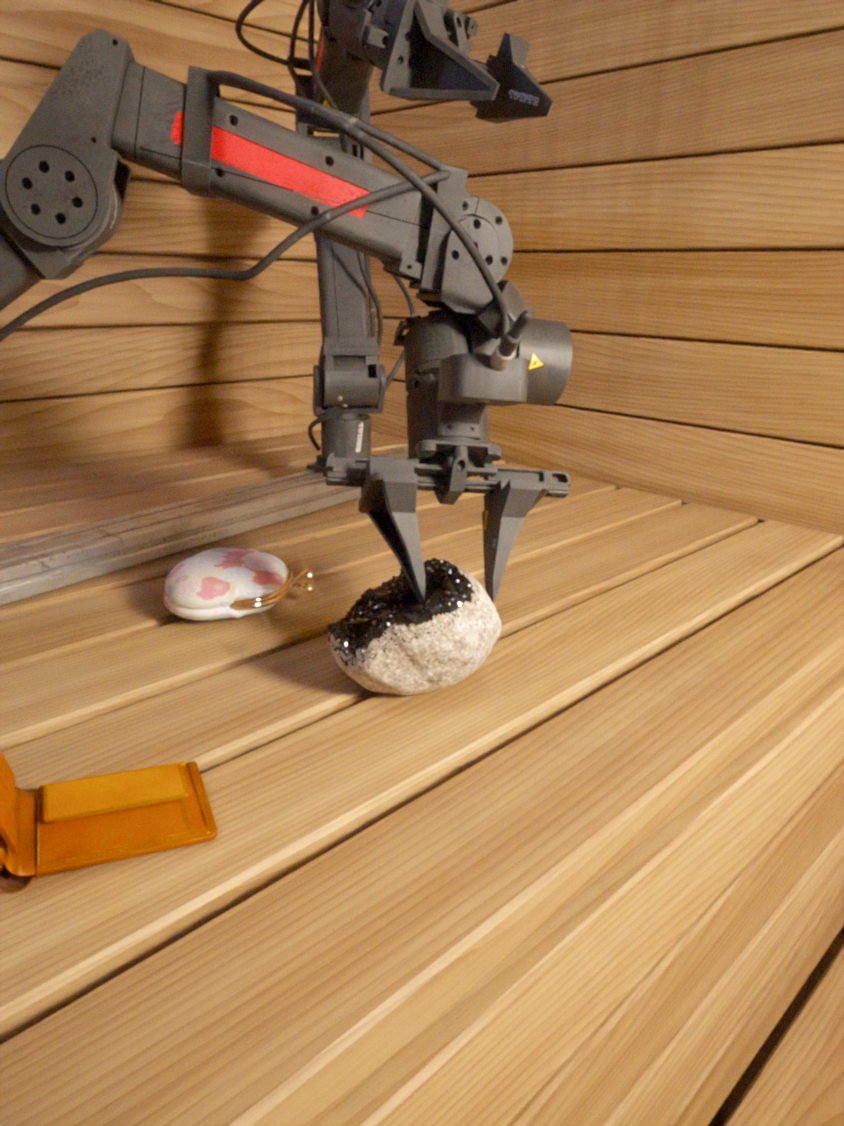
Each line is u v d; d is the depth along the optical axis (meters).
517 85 0.605
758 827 0.558
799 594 0.693
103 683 0.520
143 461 1.125
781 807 0.587
